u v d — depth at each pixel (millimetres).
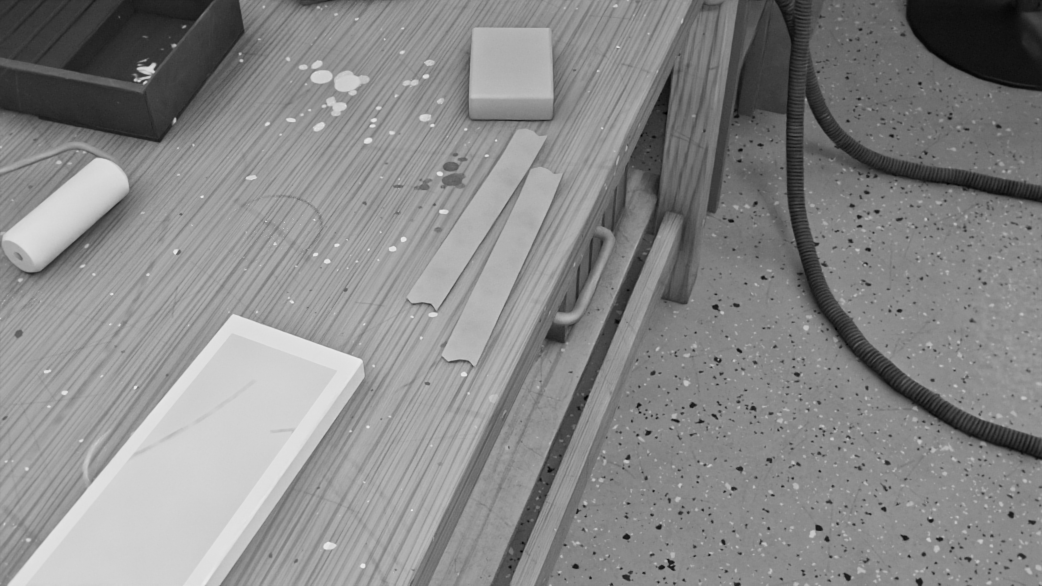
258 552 735
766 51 2393
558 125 1015
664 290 2109
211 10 1034
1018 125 2463
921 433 1931
